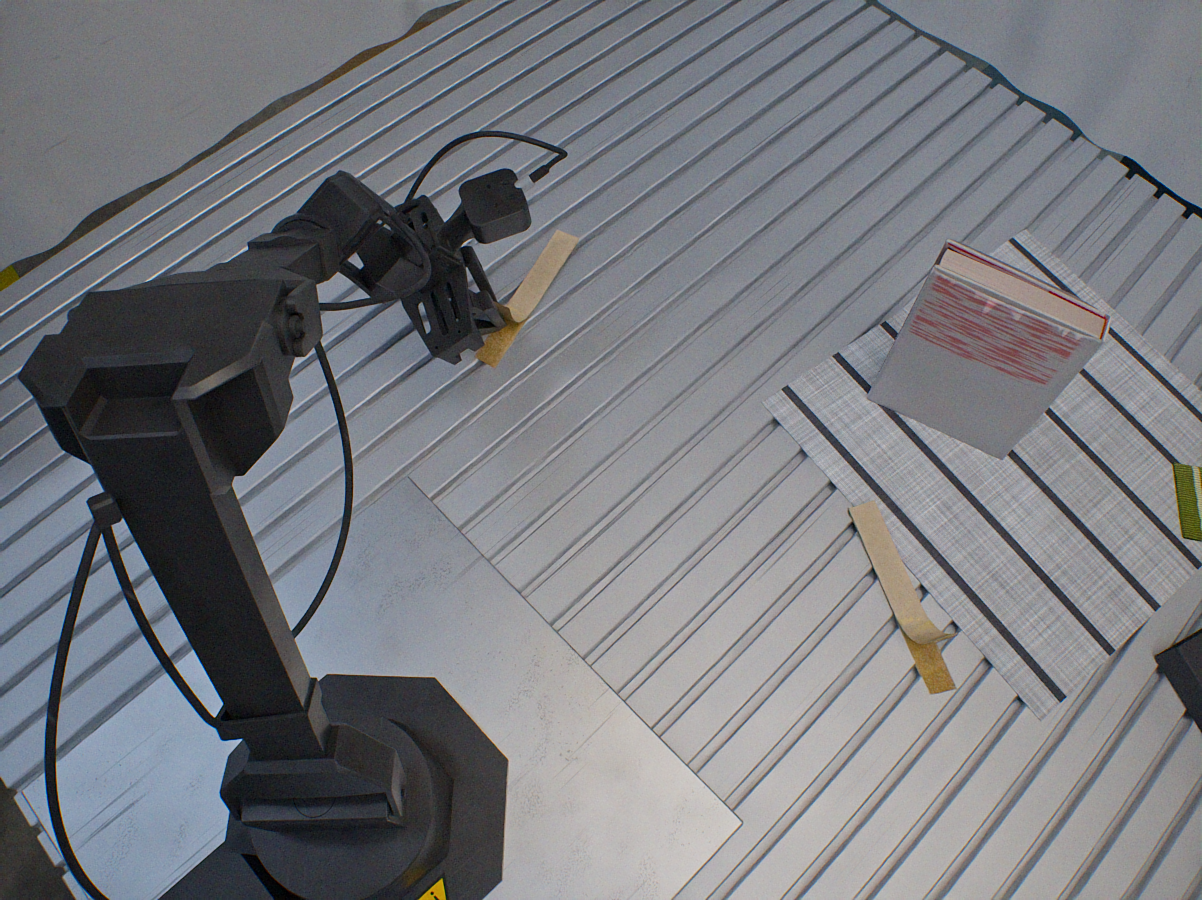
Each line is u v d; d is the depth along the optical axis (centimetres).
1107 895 62.7
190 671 69.0
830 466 79.1
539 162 96.9
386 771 50.7
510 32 105.8
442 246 69.9
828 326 86.2
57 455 78.8
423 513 75.6
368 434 80.2
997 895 64.0
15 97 77.8
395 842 56.1
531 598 73.3
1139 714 69.2
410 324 85.9
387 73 103.1
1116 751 67.7
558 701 68.5
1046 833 66.0
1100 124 96.9
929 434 80.7
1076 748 67.9
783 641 71.9
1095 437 80.8
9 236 86.4
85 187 89.7
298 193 93.5
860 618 72.8
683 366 83.9
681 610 73.0
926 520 76.7
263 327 34.4
